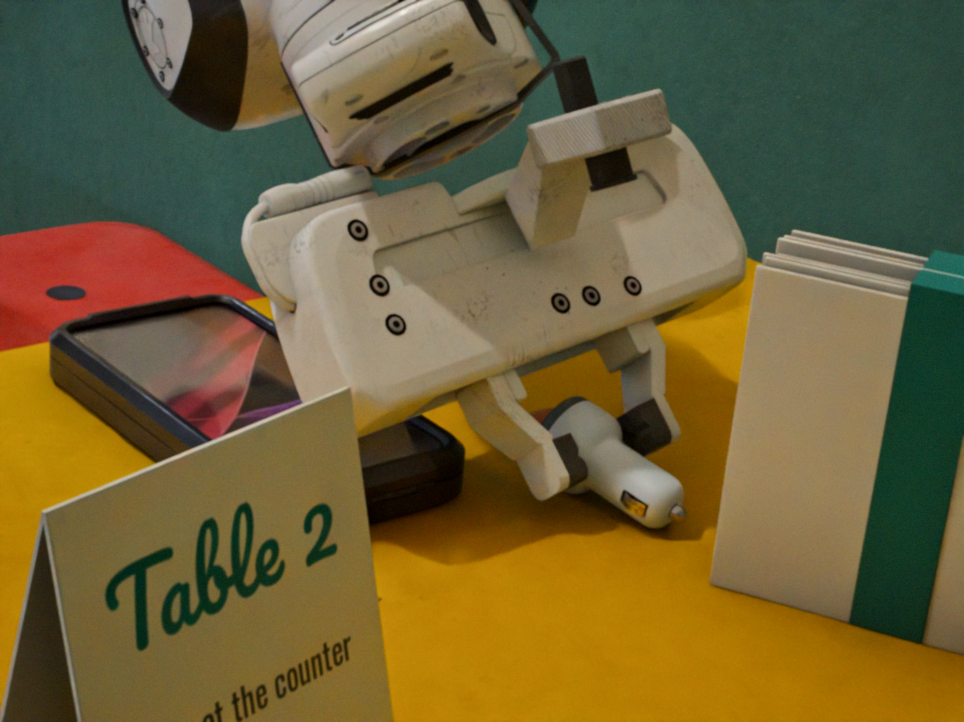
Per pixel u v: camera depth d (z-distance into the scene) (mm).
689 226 769
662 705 612
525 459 712
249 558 480
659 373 744
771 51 1354
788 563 669
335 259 675
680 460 774
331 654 506
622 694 616
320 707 504
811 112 1340
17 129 2134
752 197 1394
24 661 455
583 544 704
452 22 661
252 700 484
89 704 443
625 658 635
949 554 645
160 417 725
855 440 644
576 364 853
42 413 764
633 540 710
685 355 873
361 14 710
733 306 933
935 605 653
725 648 646
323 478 498
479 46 678
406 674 616
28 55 2084
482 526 710
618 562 694
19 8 2077
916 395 630
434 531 703
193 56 781
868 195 1319
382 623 642
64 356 775
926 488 640
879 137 1303
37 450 735
